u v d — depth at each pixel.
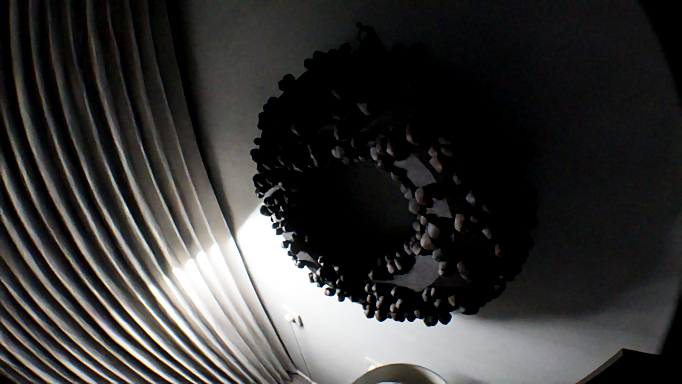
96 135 0.394
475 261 0.183
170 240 0.639
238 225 0.742
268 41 0.333
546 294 0.190
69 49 0.295
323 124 0.243
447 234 0.202
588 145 0.115
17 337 0.222
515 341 0.242
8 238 0.257
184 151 0.646
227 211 0.754
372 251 0.330
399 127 0.189
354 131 0.225
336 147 0.244
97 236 0.425
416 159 0.192
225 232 0.767
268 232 0.618
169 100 0.576
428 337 0.384
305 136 0.263
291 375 1.393
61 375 0.324
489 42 0.152
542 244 0.184
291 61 0.325
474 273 0.177
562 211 0.157
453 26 0.168
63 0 0.227
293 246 0.376
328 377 0.986
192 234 0.641
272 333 1.078
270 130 0.295
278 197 0.346
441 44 0.186
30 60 0.235
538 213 0.180
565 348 0.168
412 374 0.417
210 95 0.519
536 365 0.214
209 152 0.654
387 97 0.183
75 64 0.307
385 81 0.175
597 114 0.097
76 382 0.343
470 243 0.184
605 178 0.107
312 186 0.350
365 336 0.541
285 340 1.099
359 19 0.229
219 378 0.810
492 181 0.154
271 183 0.336
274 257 0.667
